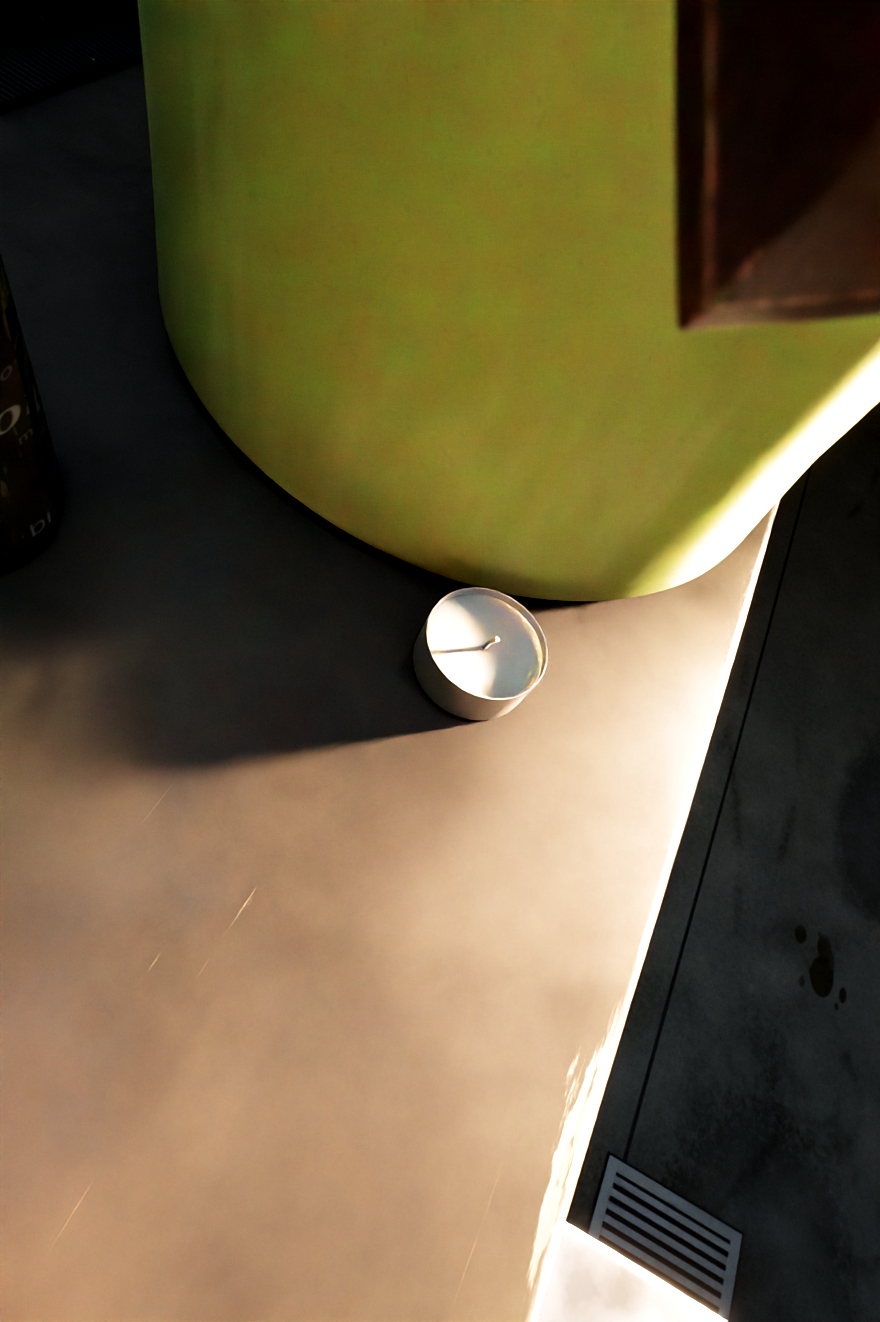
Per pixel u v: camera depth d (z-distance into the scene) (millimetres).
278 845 173
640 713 225
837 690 1527
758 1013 1131
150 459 214
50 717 171
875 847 1359
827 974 1200
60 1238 129
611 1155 970
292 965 162
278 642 199
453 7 108
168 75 162
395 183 132
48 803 162
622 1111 1002
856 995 1198
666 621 247
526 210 124
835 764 1427
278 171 146
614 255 125
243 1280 134
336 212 145
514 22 105
